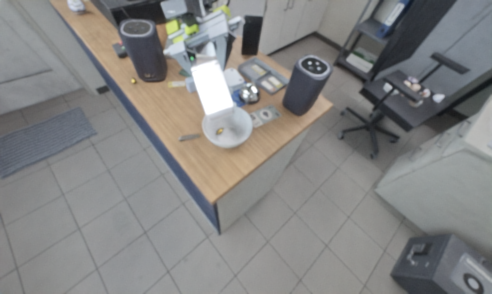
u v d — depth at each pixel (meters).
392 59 1.391
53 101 1.793
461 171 1.104
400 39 1.227
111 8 0.770
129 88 0.699
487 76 1.877
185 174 0.761
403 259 1.327
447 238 1.198
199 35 0.400
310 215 1.470
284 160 1.004
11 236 1.237
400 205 1.517
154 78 0.705
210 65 0.407
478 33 1.460
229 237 1.338
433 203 1.318
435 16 1.264
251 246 1.322
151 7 0.855
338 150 1.811
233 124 0.637
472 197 1.139
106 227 1.299
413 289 1.217
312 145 1.814
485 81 1.814
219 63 0.402
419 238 1.371
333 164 1.726
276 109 0.711
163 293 1.149
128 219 1.336
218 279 1.208
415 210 1.445
